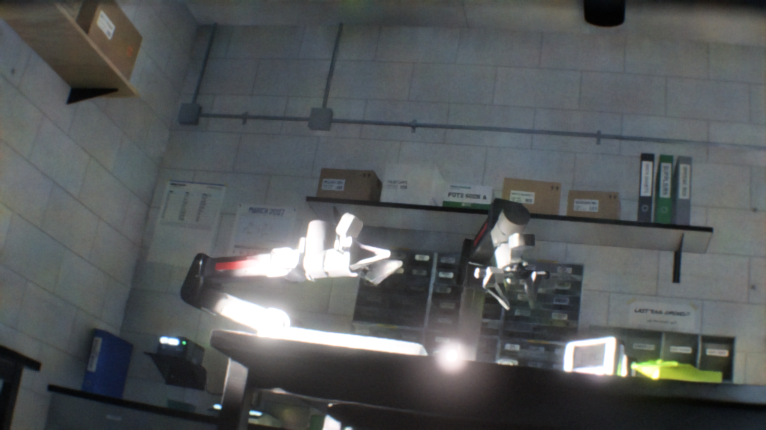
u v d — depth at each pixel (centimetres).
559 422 131.5
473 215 362.0
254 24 451.8
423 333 358.7
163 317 402.9
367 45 431.9
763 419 124.2
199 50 454.2
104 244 387.6
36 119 330.8
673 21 383.6
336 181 382.9
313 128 418.4
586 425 130.4
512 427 178.7
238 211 413.8
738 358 339.4
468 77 413.2
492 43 417.1
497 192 389.2
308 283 393.3
